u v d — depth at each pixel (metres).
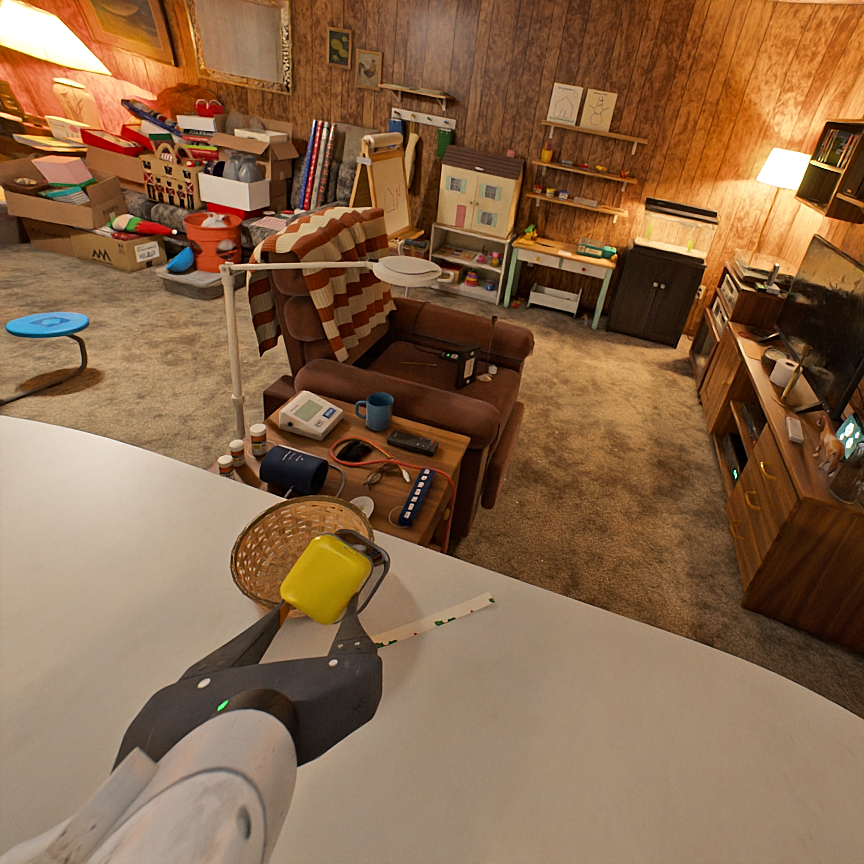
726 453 2.617
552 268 4.275
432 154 4.119
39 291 3.186
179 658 0.804
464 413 1.696
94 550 0.939
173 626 0.839
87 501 1.023
